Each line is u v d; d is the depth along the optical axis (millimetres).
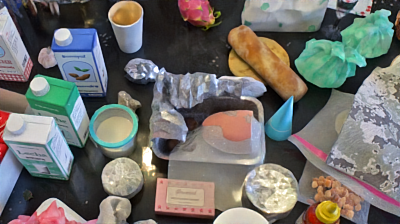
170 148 955
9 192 964
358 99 877
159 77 890
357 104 869
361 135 845
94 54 922
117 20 1095
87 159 989
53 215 660
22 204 954
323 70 952
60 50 916
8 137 821
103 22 1193
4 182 929
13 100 1012
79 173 974
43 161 885
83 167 980
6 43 988
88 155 993
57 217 668
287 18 1058
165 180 901
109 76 1098
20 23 1233
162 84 891
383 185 834
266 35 1098
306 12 1026
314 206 787
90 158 989
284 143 945
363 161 847
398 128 855
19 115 843
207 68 1071
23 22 1233
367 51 993
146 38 1144
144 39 1143
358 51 997
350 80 1001
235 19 1137
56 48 916
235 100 966
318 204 785
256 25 1092
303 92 944
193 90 880
